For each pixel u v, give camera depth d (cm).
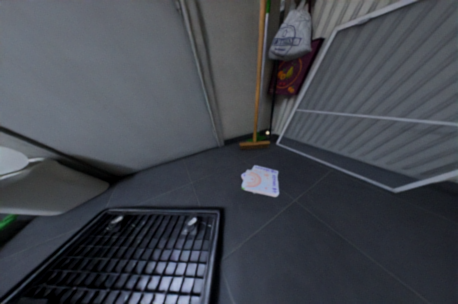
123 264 32.0
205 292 25.8
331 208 44.2
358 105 48.4
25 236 40.5
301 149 80.7
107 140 52.1
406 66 36.1
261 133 123.3
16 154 35.7
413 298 24.7
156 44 40.6
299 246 33.9
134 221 43.1
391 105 41.3
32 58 30.2
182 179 64.1
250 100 82.9
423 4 30.7
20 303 25.9
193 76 53.7
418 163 41.3
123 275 30.0
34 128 38.3
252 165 72.9
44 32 28.9
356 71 45.2
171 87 51.8
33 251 36.2
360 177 57.3
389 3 34.7
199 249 34.3
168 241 36.6
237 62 59.7
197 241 36.2
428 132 37.3
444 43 30.4
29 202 39.4
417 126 38.6
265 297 25.8
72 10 28.9
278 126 99.2
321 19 47.4
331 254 31.9
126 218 43.0
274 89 71.7
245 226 39.8
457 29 28.6
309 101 64.0
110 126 49.2
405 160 43.5
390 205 44.0
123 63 39.4
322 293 25.9
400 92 38.8
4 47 27.5
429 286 26.1
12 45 27.8
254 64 65.3
